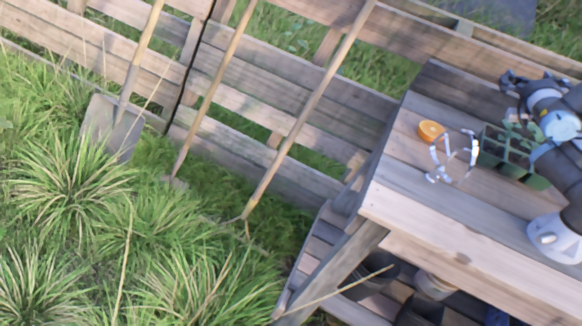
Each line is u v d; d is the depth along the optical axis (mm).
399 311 1846
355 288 1832
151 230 2284
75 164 2492
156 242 2244
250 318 2011
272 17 3362
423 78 1745
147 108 2698
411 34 1758
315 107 2087
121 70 2509
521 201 1515
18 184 2409
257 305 2046
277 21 3336
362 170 1972
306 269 1959
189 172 2490
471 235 1425
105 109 2429
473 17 3470
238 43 2110
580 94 1185
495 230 1441
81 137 2509
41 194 2297
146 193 2438
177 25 2344
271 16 3319
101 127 2477
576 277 1367
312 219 2397
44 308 2056
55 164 2430
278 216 2361
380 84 3066
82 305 2076
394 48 1810
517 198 1521
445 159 1593
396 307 1892
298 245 2337
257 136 2666
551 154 1383
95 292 2104
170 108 2479
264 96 2180
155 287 2060
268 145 2327
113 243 2235
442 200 1492
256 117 2256
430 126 1632
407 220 1436
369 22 1807
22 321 2010
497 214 1476
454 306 1912
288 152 2579
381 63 3186
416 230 1418
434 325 1720
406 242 1468
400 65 3108
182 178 2473
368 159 1952
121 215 2258
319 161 2449
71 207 2360
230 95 2265
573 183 1339
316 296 1760
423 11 1802
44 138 2558
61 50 2643
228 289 2025
